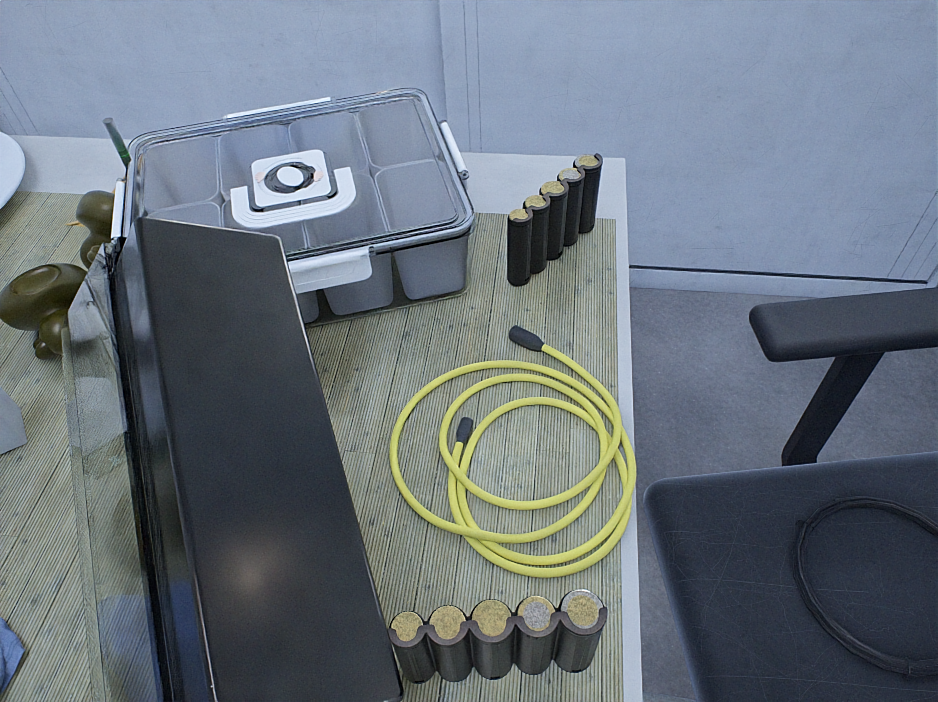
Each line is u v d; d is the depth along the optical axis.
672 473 1.396
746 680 0.709
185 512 0.399
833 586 0.764
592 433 0.616
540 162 0.862
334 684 0.392
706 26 1.226
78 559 0.562
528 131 1.426
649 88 1.325
